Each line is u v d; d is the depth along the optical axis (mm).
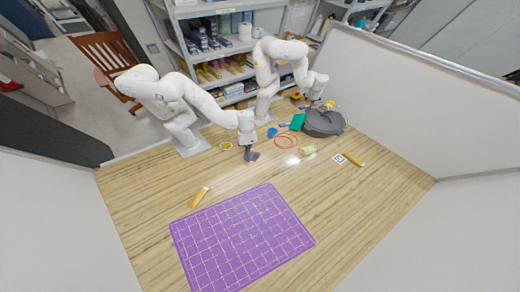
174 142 1020
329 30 899
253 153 922
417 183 967
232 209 820
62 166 740
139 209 798
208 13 906
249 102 2067
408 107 865
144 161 950
